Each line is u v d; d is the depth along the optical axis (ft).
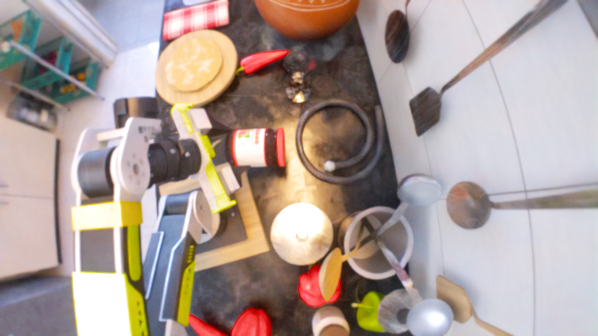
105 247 0.640
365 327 1.497
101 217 0.652
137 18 5.292
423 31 1.145
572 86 0.451
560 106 0.502
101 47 4.545
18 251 3.199
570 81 0.454
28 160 3.712
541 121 0.580
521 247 0.701
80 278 0.604
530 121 0.624
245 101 1.972
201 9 2.064
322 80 1.995
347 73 2.005
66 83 4.717
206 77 1.854
